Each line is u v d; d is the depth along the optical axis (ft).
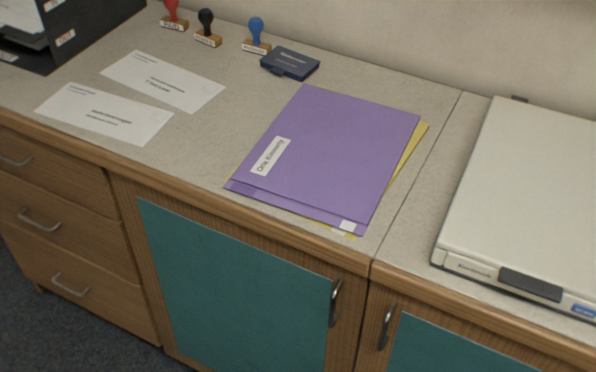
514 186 2.781
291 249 2.990
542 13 3.145
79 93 3.549
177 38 4.039
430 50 3.615
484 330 2.672
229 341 4.135
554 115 3.185
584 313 2.412
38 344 5.347
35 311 5.596
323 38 3.940
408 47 3.675
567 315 2.479
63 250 4.522
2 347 5.318
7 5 3.783
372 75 3.767
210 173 3.080
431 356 3.017
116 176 3.355
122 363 5.231
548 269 2.430
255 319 3.707
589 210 2.679
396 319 2.955
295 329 3.537
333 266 2.910
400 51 3.721
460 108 3.535
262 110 3.478
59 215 4.110
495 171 2.853
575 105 3.401
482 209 2.668
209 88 3.615
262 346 3.925
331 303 2.932
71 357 5.262
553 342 2.425
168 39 4.027
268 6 3.983
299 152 3.137
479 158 2.919
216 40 3.926
